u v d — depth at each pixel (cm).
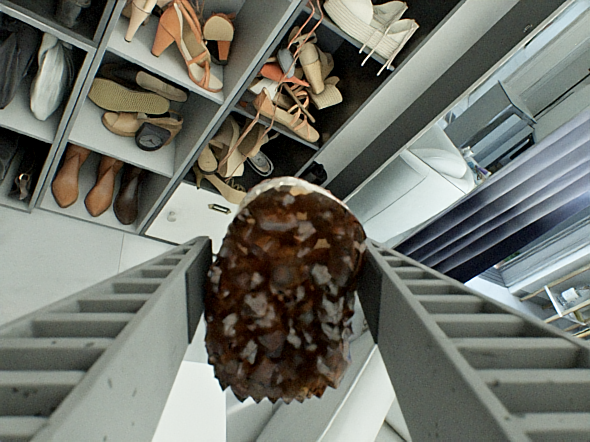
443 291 10.7
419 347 8.4
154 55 115.2
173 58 120.3
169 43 112.3
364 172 165.8
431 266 214.4
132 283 10.3
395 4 125.6
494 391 6.4
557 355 7.6
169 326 9.9
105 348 7.2
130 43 112.3
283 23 107.2
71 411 5.5
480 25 159.6
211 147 164.3
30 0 97.1
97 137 133.4
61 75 114.2
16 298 128.2
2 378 6.2
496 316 8.8
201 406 41.8
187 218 161.5
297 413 119.0
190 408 41.1
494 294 329.6
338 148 199.4
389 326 10.8
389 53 119.9
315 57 128.2
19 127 119.2
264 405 158.0
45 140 122.6
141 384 8.0
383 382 105.9
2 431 5.1
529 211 186.6
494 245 214.1
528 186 171.3
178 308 10.8
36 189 136.5
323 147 141.8
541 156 159.2
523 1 133.1
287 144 161.5
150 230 164.3
